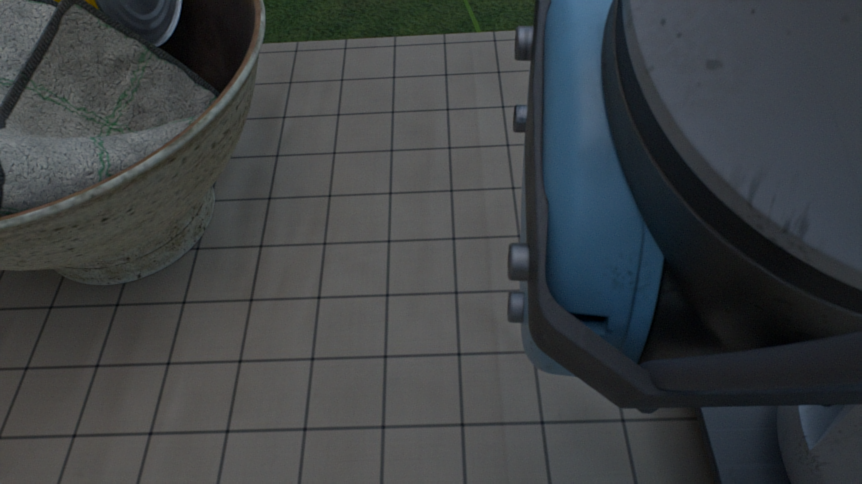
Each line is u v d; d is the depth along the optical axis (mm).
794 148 75
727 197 82
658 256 109
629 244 110
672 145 88
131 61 298
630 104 97
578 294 115
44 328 350
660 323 116
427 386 317
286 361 329
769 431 267
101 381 329
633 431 298
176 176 273
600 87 109
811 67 71
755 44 75
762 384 76
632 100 96
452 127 427
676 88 83
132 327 347
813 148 73
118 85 296
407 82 458
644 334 117
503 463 292
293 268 365
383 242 372
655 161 95
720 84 79
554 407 307
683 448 292
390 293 351
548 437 298
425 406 311
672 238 102
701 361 88
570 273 114
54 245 264
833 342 64
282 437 305
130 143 263
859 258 75
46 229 249
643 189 102
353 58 478
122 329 347
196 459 301
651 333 118
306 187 402
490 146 415
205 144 276
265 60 483
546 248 115
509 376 318
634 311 114
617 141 105
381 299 349
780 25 72
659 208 100
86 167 252
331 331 339
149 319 350
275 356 332
